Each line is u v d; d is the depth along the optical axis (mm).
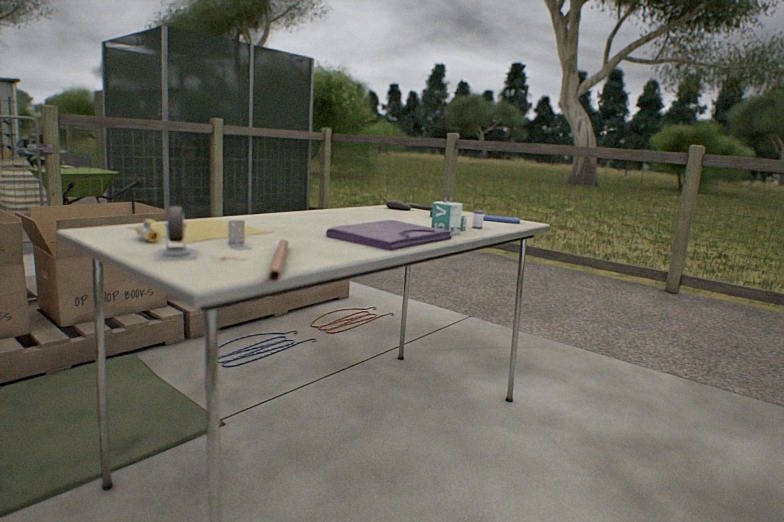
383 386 2169
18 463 1461
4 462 1457
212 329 925
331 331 2770
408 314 3141
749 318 3495
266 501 1414
